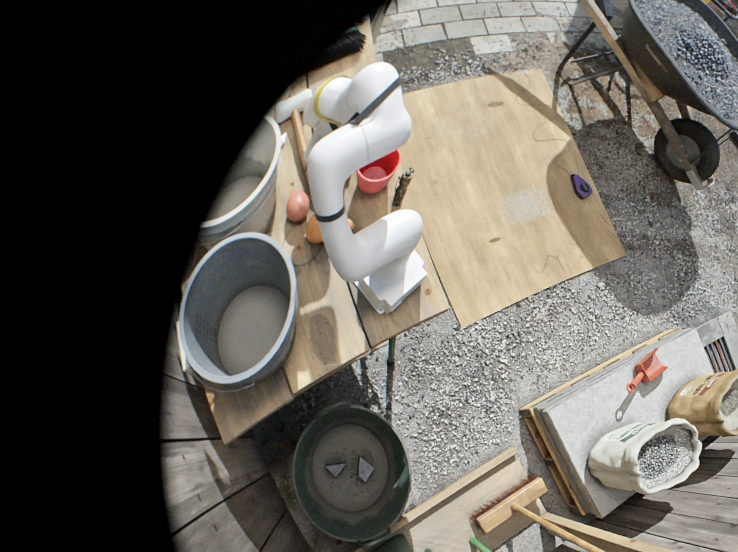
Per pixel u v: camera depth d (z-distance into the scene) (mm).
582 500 1875
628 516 1938
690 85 1578
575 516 2034
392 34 1240
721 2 2184
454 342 1680
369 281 745
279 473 1194
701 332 2500
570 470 1822
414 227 630
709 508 1755
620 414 1902
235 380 459
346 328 776
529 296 1885
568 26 1891
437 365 1635
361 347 802
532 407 1777
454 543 1647
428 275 896
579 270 2040
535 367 1918
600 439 1777
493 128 1700
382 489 1475
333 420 1246
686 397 1960
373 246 582
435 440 1626
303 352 710
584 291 2071
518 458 1865
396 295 787
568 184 1982
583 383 1876
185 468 423
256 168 529
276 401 670
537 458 1922
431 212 1563
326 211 459
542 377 1939
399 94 438
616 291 2181
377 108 421
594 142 2068
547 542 1941
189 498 402
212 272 431
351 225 738
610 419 1871
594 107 2053
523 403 1881
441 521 1616
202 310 449
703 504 1801
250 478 851
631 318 2235
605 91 2093
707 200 2593
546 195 1911
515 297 1841
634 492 1942
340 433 1368
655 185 2330
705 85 1695
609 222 2141
